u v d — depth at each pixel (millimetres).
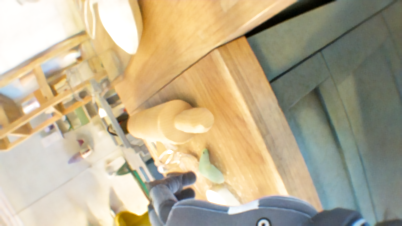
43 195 2433
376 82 422
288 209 124
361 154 367
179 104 321
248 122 242
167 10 259
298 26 328
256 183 292
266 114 241
